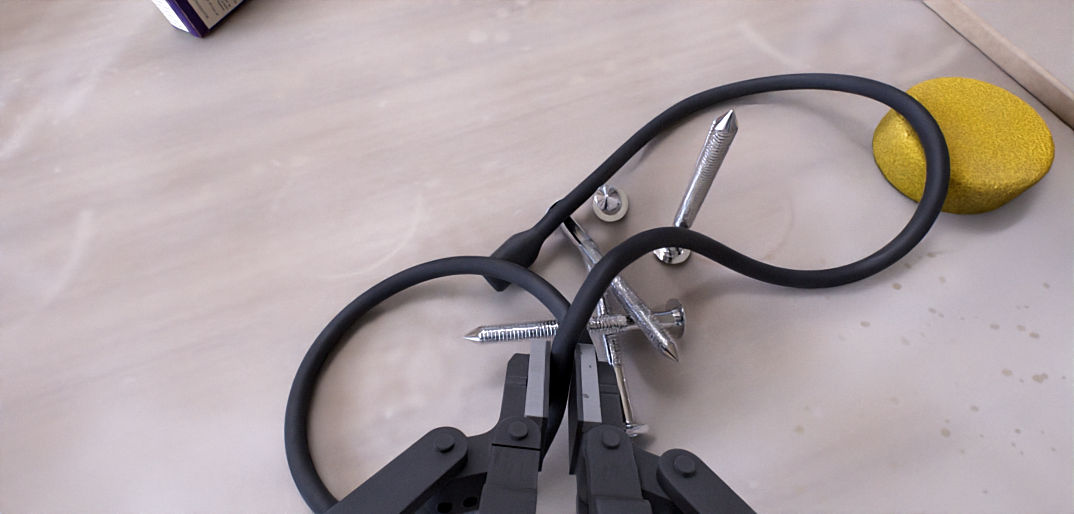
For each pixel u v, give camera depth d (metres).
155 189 0.250
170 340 0.213
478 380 0.201
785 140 0.248
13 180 0.256
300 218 0.239
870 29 0.281
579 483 0.134
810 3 0.293
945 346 0.199
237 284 0.224
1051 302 0.206
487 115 0.264
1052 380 0.192
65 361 0.211
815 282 0.206
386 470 0.115
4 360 0.212
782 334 0.204
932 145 0.207
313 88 0.277
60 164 0.260
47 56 0.298
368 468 0.187
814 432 0.187
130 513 0.183
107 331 0.216
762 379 0.196
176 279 0.227
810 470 0.181
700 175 0.169
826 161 0.242
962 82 0.230
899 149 0.222
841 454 0.183
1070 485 0.176
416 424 0.194
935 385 0.193
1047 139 0.214
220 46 0.296
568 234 0.216
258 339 0.212
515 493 0.107
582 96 0.267
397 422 0.194
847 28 0.282
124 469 0.190
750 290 0.213
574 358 0.162
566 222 0.217
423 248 0.229
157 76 0.286
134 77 0.287
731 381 0.197
